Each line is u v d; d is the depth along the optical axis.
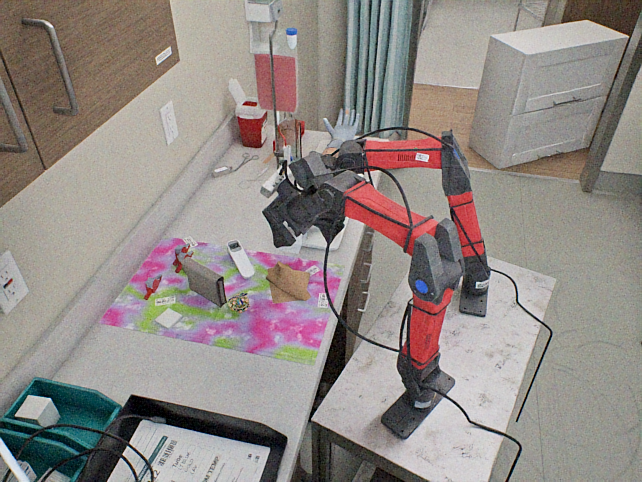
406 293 1.469
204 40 1.740
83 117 0.702
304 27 2.861
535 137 3.516
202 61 1.748
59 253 1.203
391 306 1.431
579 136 3.683
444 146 1.195
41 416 1.072
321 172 1.085
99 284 1.335
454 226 0.944
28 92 0.604
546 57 3.140
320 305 1.391
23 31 0.585
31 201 1.095
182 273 1.485
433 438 1.135
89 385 1.202
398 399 1.196
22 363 1.126
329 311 1.376
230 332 1.320
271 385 1.202
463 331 1.364
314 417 1.171
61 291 1.230
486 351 1.315
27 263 1.111
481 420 1.168
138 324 1.340
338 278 1.472
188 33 1.629
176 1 1.534
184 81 1.649
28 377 1.137
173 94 1.595
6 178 0.592
